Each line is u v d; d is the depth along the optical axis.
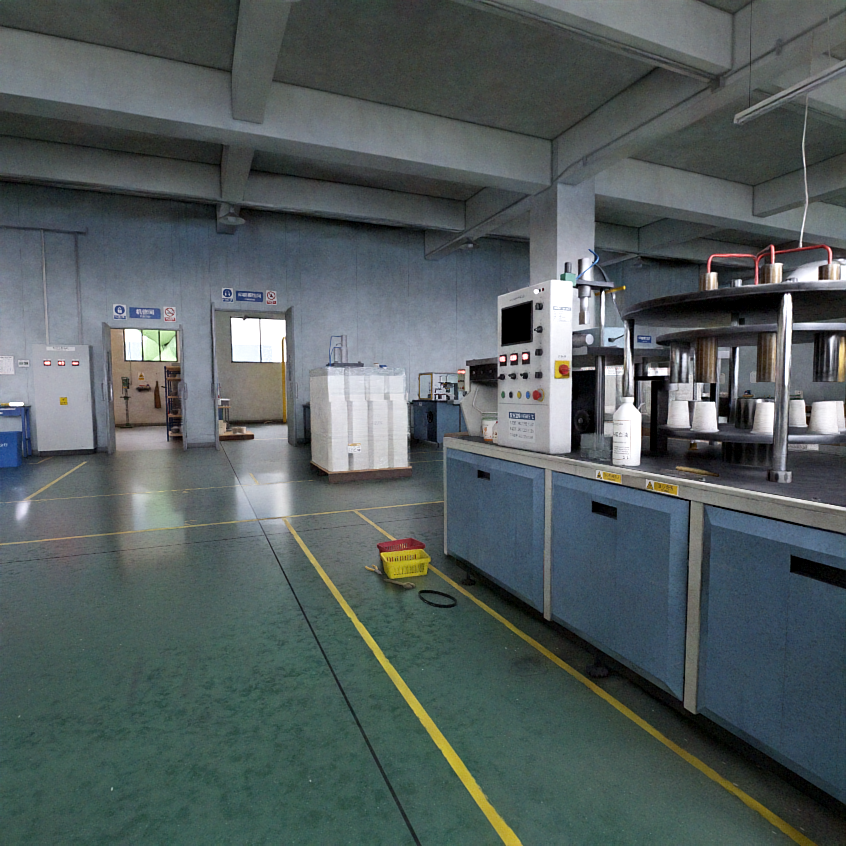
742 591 1.306
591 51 5.408
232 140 5.984
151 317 9.511
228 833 1.246
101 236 9.128
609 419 3.990
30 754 1.519
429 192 9.306
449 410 9.616
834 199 9.678
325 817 1.294
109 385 8.964
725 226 9.302
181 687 1.874
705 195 8.597
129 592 2.772
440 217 9.573
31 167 7.143
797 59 4.530
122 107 5.323
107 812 1.307
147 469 7.221
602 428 2.116
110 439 8.859
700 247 12.179
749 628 1.291
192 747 1.554
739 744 1.402
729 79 4.915
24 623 2.396
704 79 5.050
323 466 6.383
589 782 1.403
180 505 4.908
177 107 5.520
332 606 2.582
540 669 1.982
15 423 8.804
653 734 1.596
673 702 1.600
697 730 1.612
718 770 1.439
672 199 8.318
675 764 1.466
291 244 10.403
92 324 9.158
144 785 1.400
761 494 1.282
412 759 1.500
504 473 2.312
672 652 1.519
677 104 5.435
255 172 8.287
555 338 2.072
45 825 1.265
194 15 4.825
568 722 1.662
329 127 6.154
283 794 1.370
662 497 1.550
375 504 4.897
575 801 1.338
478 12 4.834
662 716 1.685
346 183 8.866
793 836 1.217
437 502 4.960
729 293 1.460
